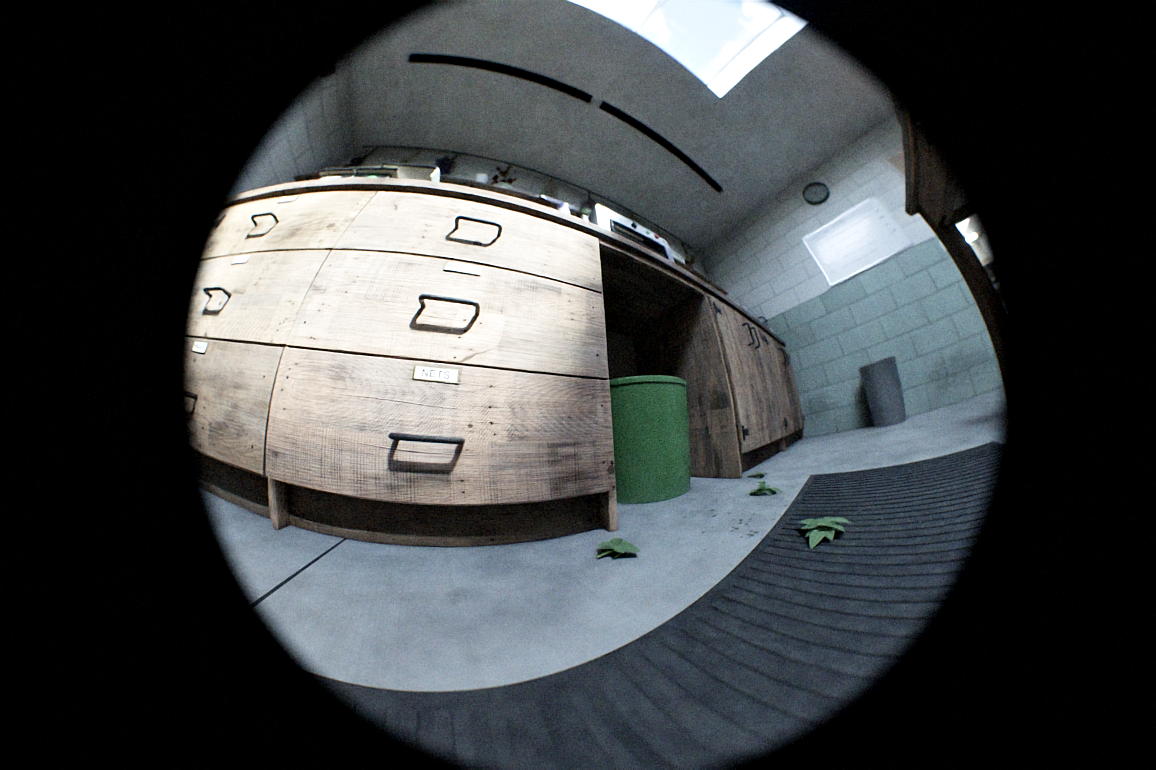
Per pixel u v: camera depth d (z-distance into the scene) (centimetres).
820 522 19.3
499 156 124.8
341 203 22.9
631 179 160.6
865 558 9.4
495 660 8.4
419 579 16.8
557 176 154.5
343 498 20.2
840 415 111.5
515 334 40.2
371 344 25.9
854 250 91.3
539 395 39.4
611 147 128.8
